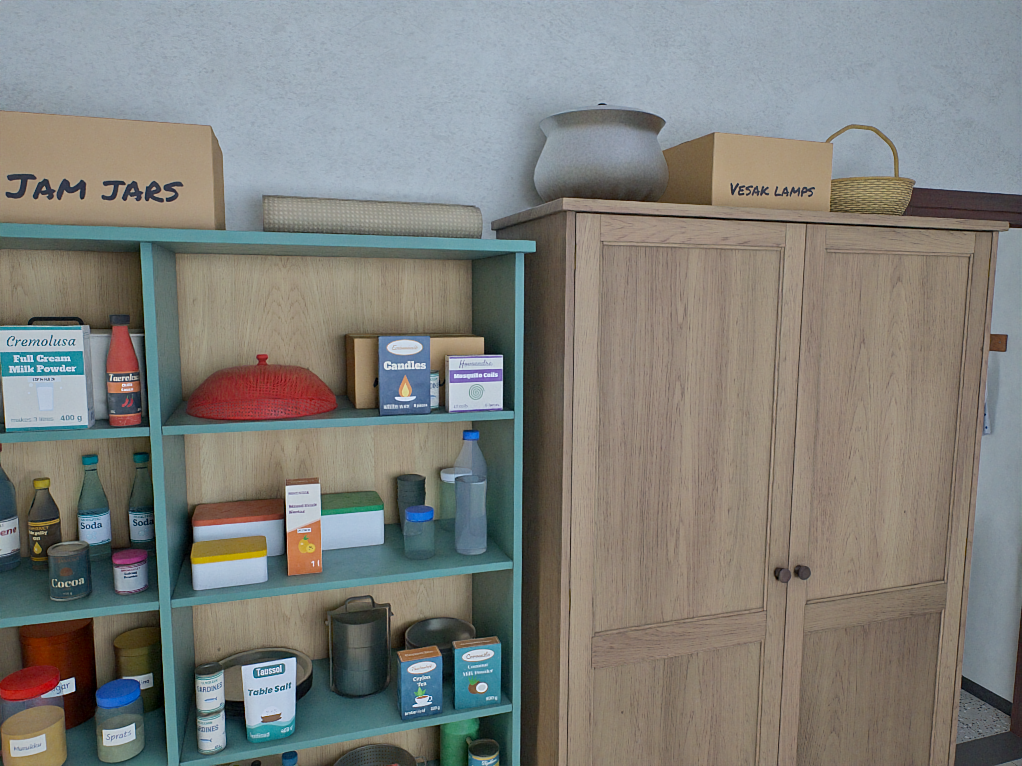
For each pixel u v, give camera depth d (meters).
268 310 1.814
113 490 1.750
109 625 1.782
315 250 1.596
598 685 1.681
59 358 1.369
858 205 1.988
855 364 1.808
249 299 1.797
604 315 1.577
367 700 1.755
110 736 1.501
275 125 1.780
